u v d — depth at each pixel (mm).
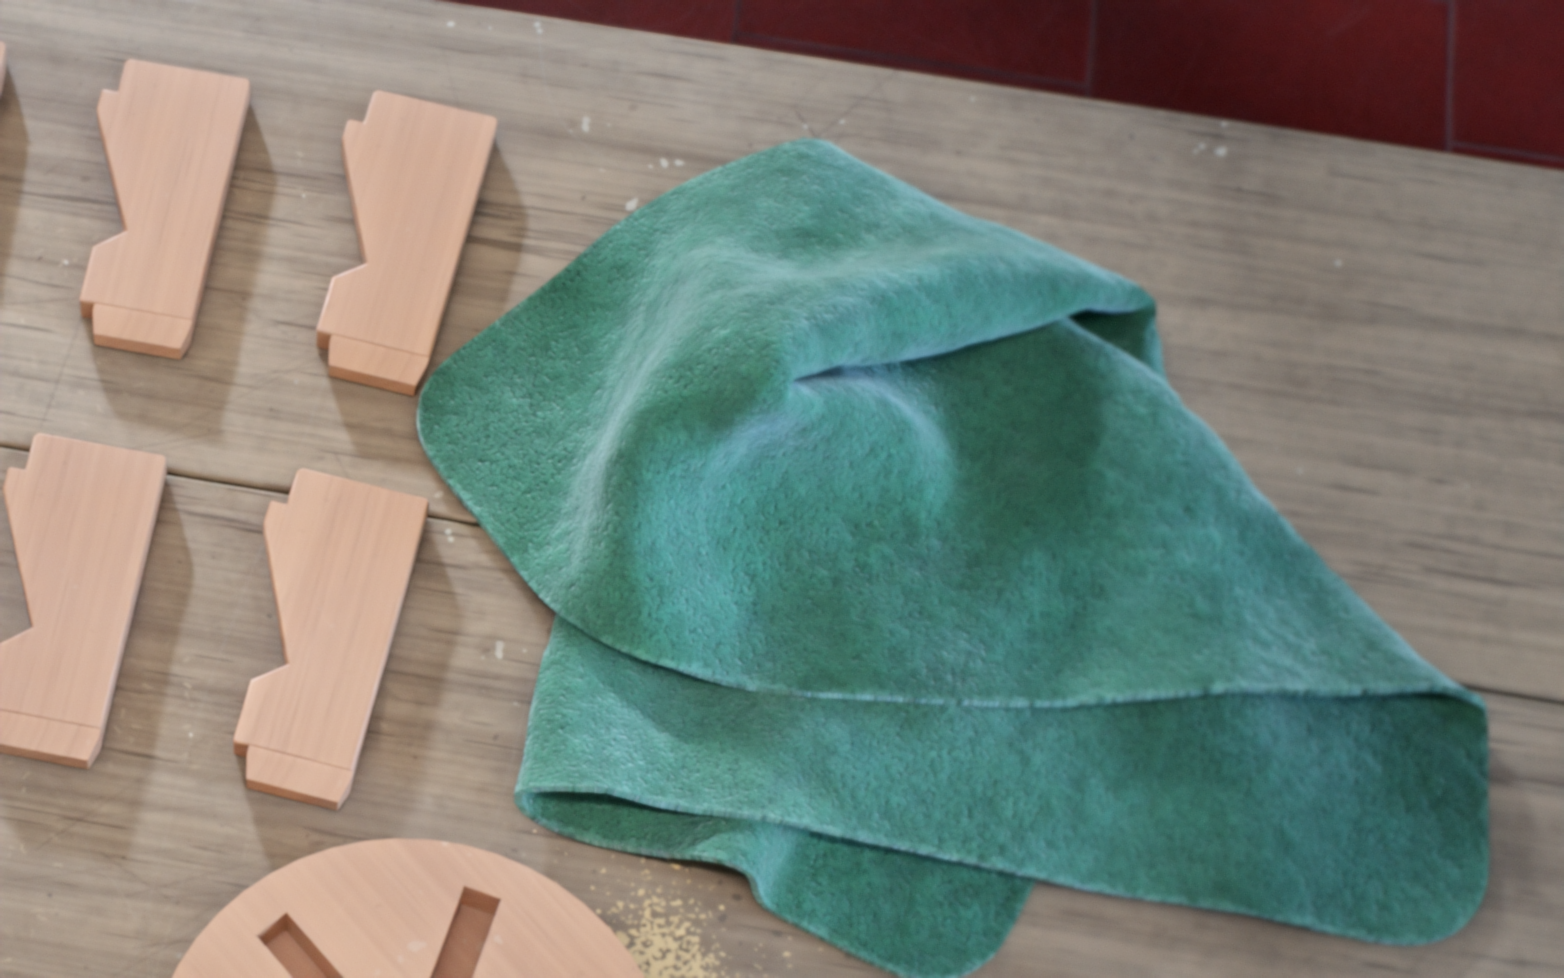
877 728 706
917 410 741
